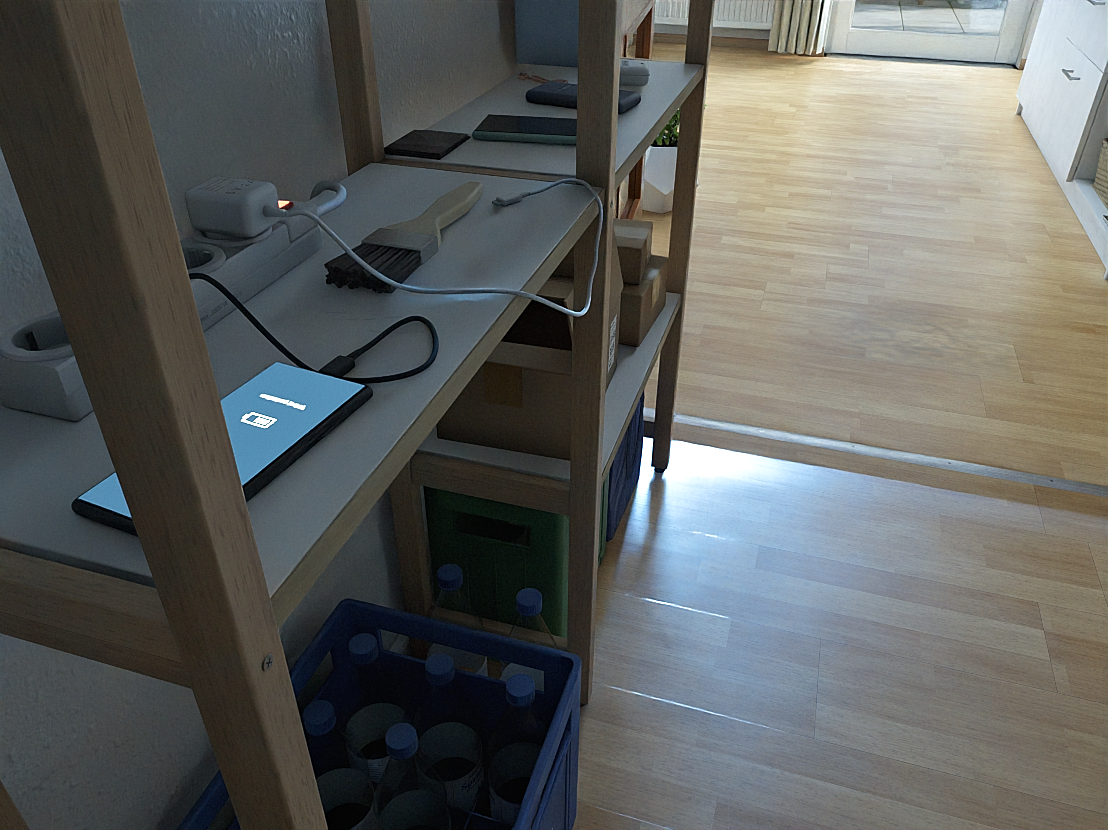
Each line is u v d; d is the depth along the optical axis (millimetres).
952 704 1254
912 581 1465
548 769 852
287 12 781
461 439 1109
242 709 363
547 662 956
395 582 1248
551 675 967
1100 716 1239
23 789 638
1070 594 1443
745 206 3011
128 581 373
